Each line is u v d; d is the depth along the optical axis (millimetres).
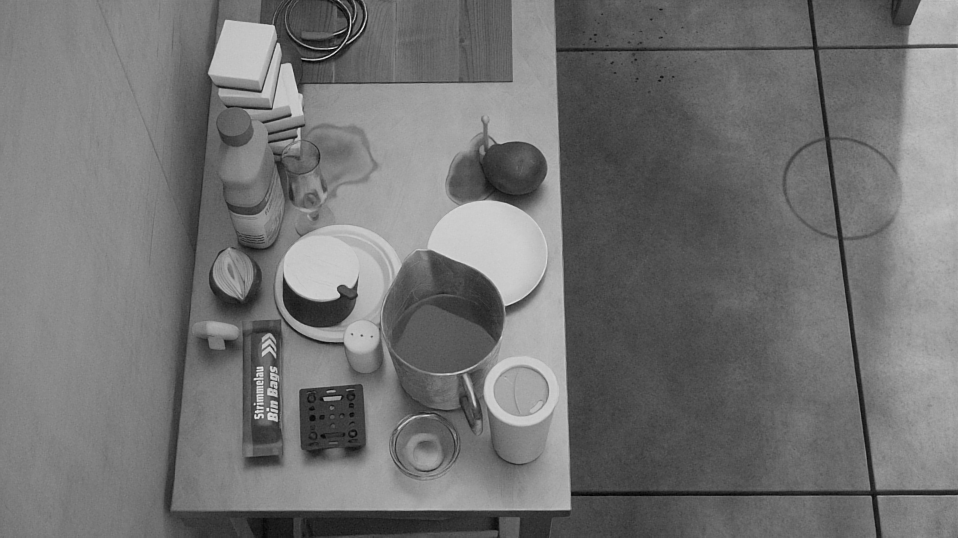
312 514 1883
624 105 3144
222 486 1889
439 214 2063
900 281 2938
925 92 3140
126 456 1702
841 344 2879
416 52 2187
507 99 2148
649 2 3266
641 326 2907
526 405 1757
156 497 1855
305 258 1947
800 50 3197
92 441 1555
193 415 1934
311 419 1928
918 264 2955
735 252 2977
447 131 2125
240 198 1921
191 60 2092
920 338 2881
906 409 2814
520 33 2201
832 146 3085
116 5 1667
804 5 3252
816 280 2944
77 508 1497
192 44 2100
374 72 2172
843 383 2842
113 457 1642
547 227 2050
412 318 1914
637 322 2911
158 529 1865
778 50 3199
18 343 1311
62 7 1453
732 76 3171
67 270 1466
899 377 2845
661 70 3182
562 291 2004
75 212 1496
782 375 2852
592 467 2776
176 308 1981
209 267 2034
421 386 1850
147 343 1810
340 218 2064
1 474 1263
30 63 1350
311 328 1971
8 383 1283
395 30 2206
